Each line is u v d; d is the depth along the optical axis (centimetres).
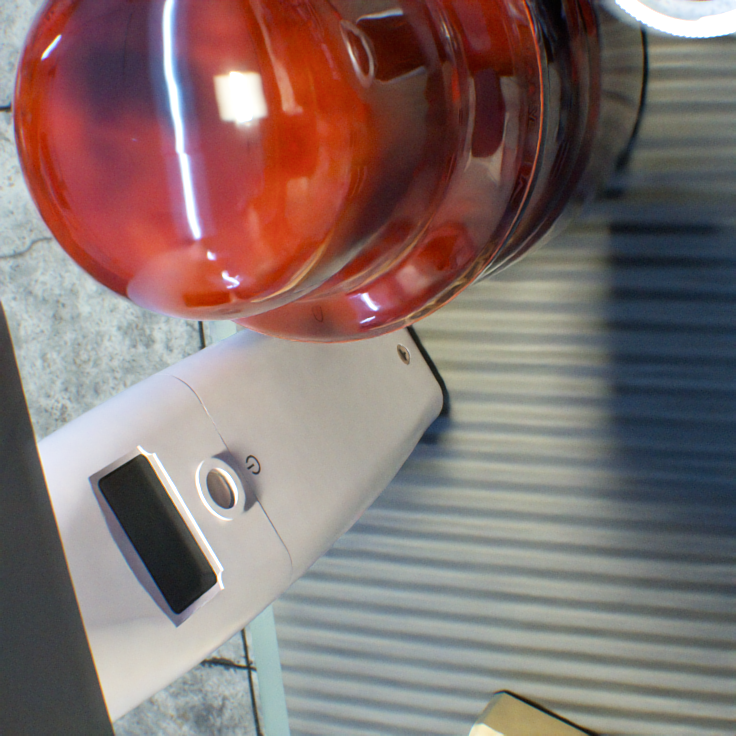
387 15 16.6
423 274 19.1
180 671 17.8
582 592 26.5
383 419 23.9
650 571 25.8
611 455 25.4
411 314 19.6
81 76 16.2
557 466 25.9
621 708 26.9
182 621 17.7
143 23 15.7
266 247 16.2
